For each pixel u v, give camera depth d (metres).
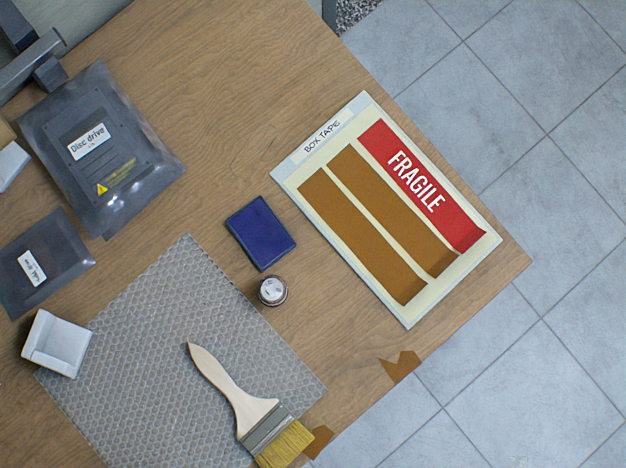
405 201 1.381
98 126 1.353
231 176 1.399
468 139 2.227
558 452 2.058
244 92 1.429
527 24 2.294
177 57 1.444
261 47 1.445
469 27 2.293
